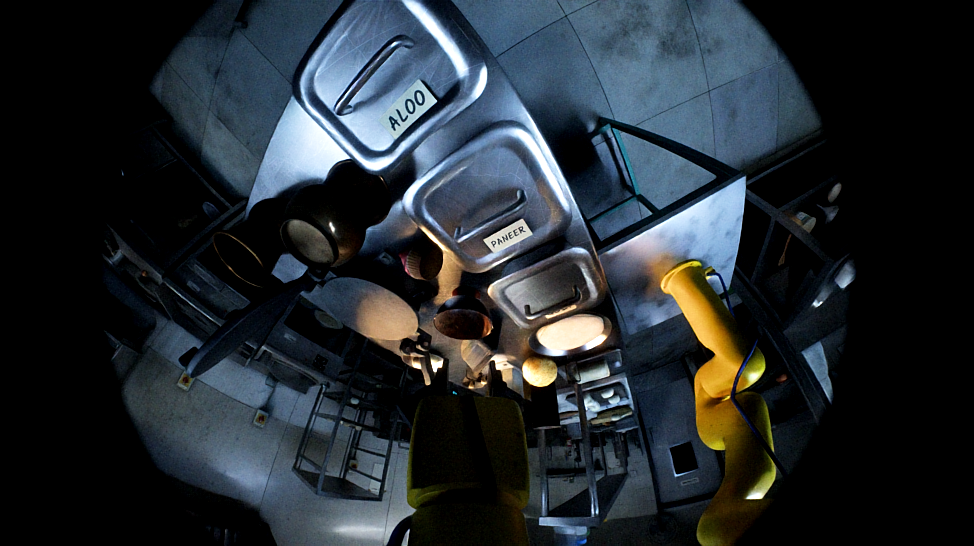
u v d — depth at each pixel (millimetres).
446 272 429
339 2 505
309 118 230
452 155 215
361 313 454
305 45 613
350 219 229
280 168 279
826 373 359
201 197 954
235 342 225
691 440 1946
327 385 1254
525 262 356
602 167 1013
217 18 299
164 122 607
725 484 152
